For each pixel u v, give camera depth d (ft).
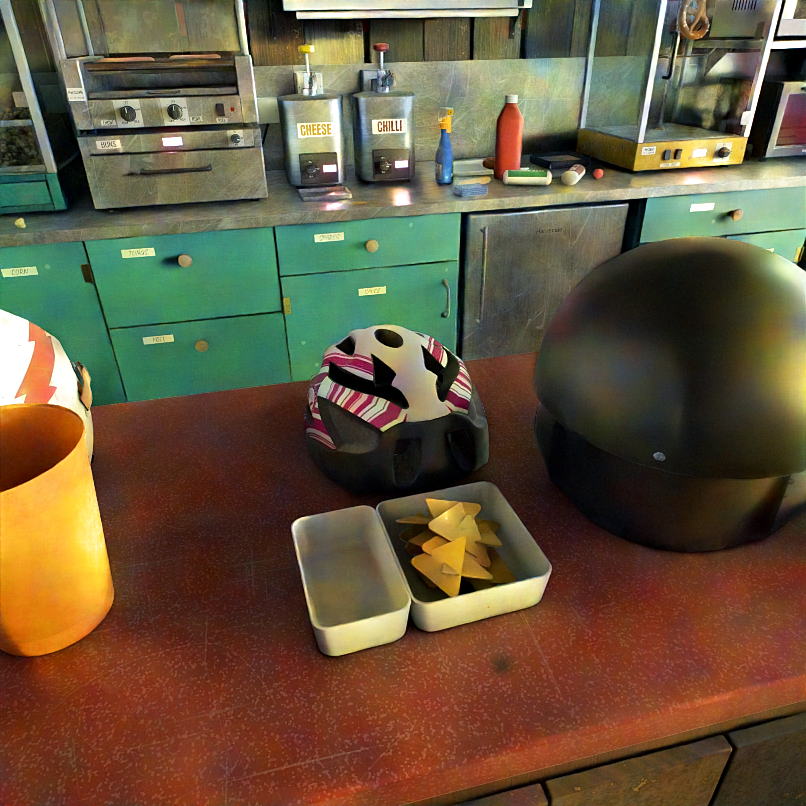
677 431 1.529
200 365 6.282
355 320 6.430
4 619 1.454
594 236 6.696
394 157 6.514
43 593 1.448
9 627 1.473
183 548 1.871
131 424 2.480
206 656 1.542
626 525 1.824
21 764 1.319
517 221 6.410
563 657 1.522
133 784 1.280
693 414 1.507
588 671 1.488
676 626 1.596
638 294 1.630
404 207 5.905
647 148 6.799
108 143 5.536
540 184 6.469
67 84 5.294
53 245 5.427
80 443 1.426
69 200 5.923
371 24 7.054
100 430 2.445
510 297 6.825
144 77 6.502
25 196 5.649
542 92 7.824
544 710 1.404
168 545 1.883
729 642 1.551
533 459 2.230
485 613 1.596
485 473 2.164
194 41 6.744
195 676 1.494
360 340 2.209
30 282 5.532
